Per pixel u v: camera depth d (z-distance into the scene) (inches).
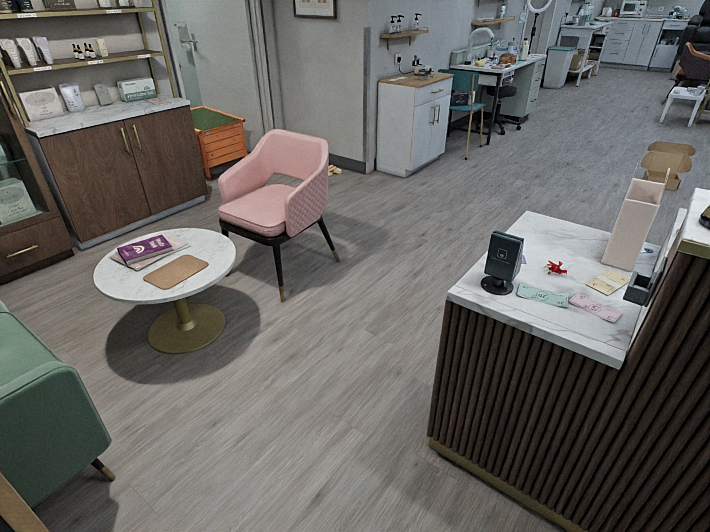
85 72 111.22
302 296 96.60
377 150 157.37
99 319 90.19
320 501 58.36
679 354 36.20
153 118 114.46
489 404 52.31
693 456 39.47
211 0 153.33
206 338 84.62
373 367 78.68
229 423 68.76
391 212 131.87
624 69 347.09
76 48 104.95
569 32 279.46
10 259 98.33
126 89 116.53
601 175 156.61
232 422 68.91
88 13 99.47
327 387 74.82
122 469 62.29
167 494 59.22
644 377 38.93
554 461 50.36
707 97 206.86
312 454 64.18
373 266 106.75
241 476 61.35
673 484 42.11
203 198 138.56
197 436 66.80
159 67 125.91
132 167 114.37
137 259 76.96
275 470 62.09
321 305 93.88
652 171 150.78
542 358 44.61
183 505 57.97
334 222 126.47
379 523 55.96
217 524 55.91
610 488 46.95
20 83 101.41
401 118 145.43
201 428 68.00
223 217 92.27
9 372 54.84
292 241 117.22
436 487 59.93
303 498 58.70
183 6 176.90
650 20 323.08
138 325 88.57
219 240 84.52
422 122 147.22
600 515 49.52
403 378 76.47
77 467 53.03
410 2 144.59
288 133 97.12
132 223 122.25
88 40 109.39
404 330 87.04
